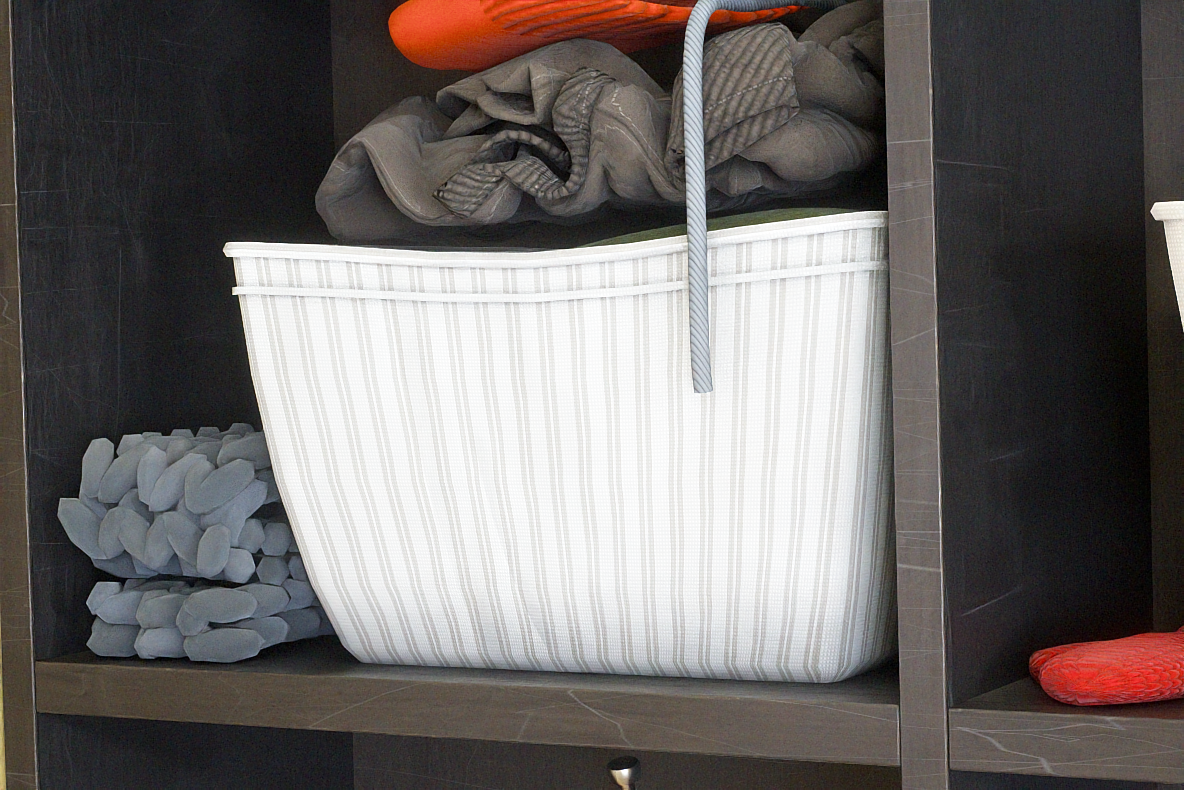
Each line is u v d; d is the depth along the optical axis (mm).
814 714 1083
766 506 1121
